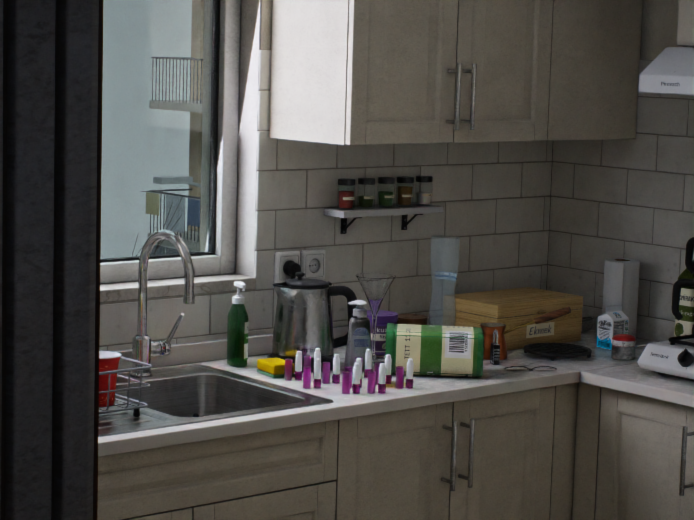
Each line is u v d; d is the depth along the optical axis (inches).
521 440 169.35
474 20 173.30
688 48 167.31
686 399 161.23
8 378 30.16
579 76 183.92
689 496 163.62
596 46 185.14
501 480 168.12
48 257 30.30
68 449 31.12
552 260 201.99
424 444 160.90
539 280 202.02
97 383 31.94
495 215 196.03
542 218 201.16
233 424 143.59
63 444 31.05
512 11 176.30
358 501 156.38
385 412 156.93
